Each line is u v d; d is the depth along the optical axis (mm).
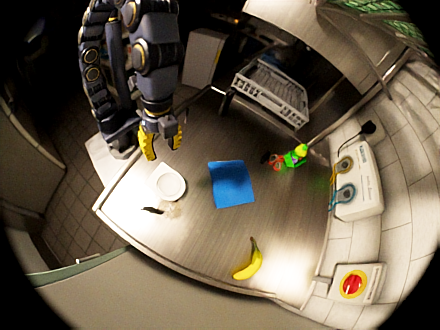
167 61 120
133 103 488
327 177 471
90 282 67
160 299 139
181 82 1937
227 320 137
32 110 444
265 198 491
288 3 254
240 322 136
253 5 313
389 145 231
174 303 146
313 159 633
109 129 398
